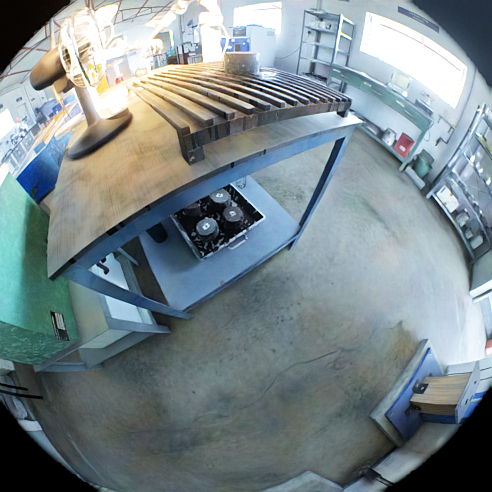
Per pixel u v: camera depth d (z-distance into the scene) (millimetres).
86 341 330
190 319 856
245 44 1874
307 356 758
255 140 266
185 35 3428
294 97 262
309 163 1454
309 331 823
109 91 721
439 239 1092
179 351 770
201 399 644
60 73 113
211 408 620
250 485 278
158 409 585
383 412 442
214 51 572
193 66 484
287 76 373
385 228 1137
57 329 249
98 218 193
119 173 234
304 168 1415
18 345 122
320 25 1036
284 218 903
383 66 1076
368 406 541
